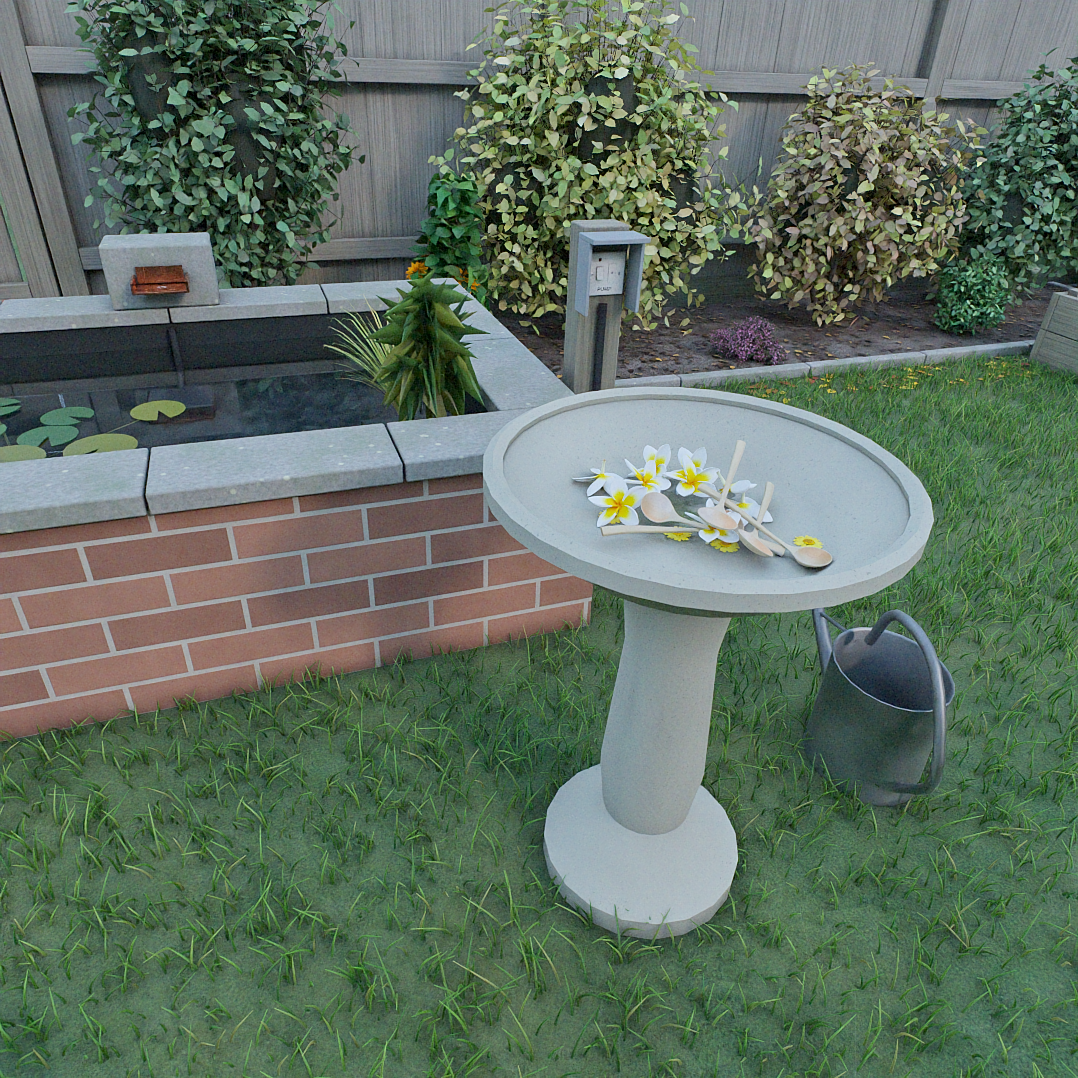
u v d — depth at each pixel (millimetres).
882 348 3391
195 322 2111
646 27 2452
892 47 3598
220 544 1331
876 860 1238
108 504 1212
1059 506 2274
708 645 950
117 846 1205
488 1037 996
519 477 900
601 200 2758
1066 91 3510
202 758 1353
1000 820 1313
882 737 1264
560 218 2885
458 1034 998
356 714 1468
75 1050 966
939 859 1244
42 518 1190
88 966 1054
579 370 1691
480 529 1495
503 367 1770
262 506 1321
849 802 1286
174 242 2009
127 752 1371
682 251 2988
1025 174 3534
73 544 1246
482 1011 991
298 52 2496
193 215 2503
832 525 908
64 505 1191
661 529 864
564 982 1058
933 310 3956
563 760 1391
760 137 3605
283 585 1413
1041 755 1441
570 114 2675
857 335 3529
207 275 2056
